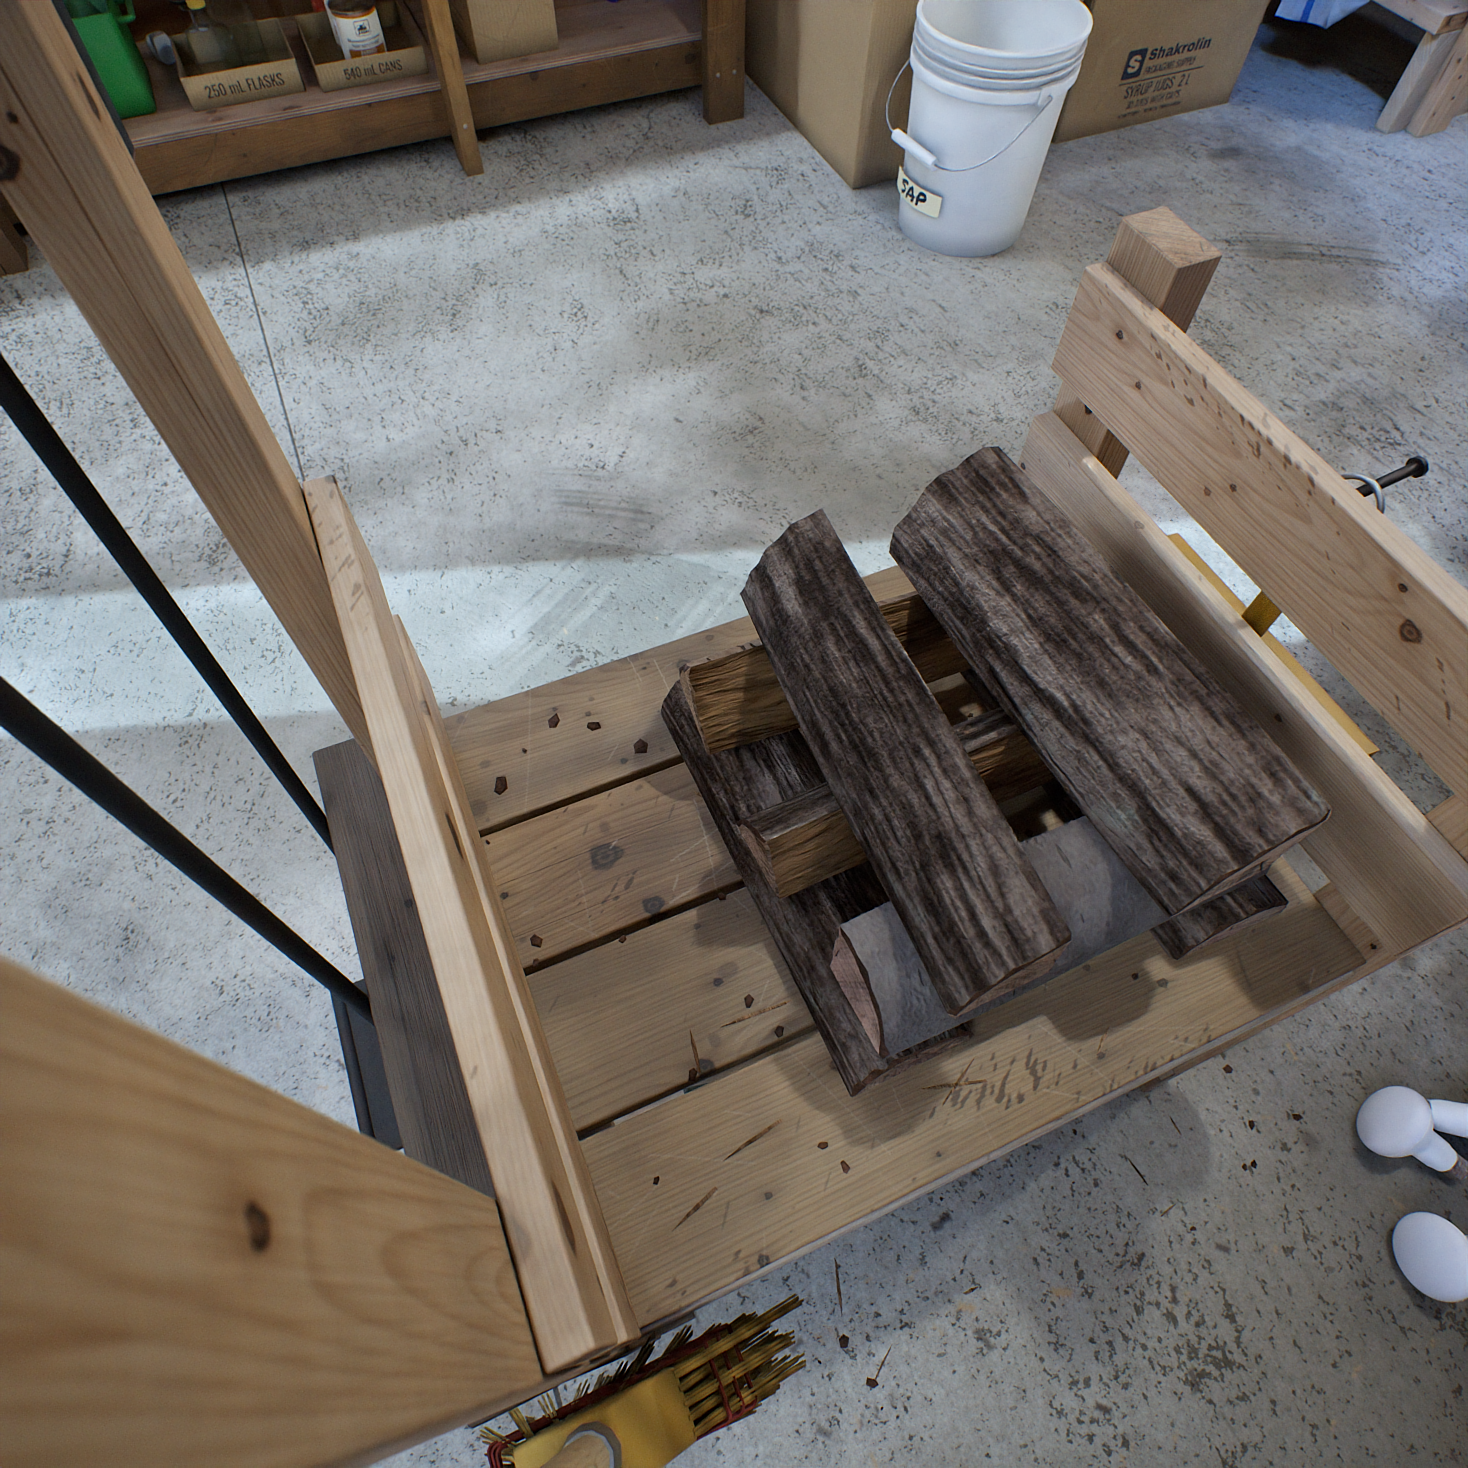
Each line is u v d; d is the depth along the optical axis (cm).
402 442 158.7
